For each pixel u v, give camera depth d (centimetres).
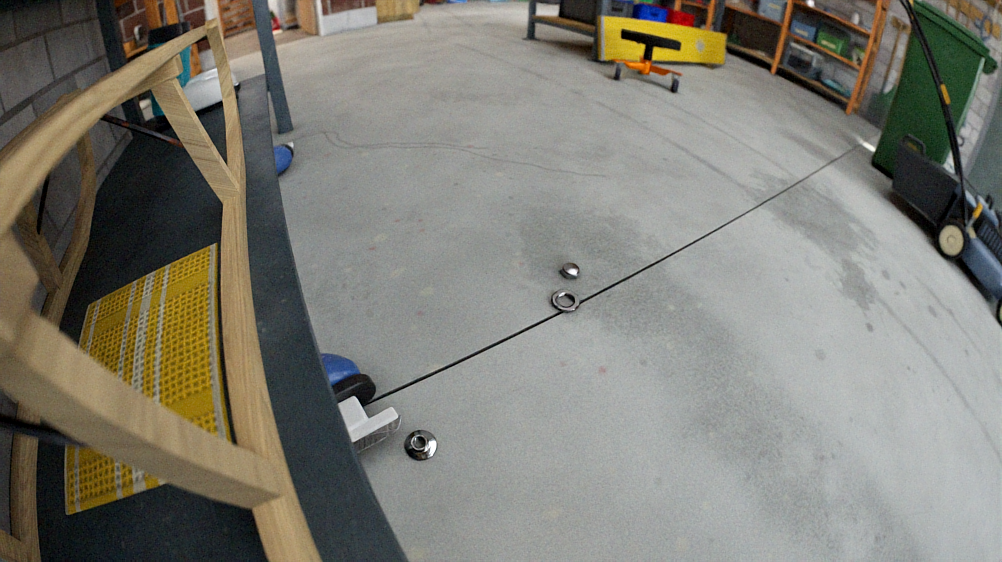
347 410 41.8
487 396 49.4
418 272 65.4
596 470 42.2
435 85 140.8
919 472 32.8
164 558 14.2
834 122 180.5
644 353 54.5
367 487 20.8
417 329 56.8
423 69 160.4
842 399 46.3
